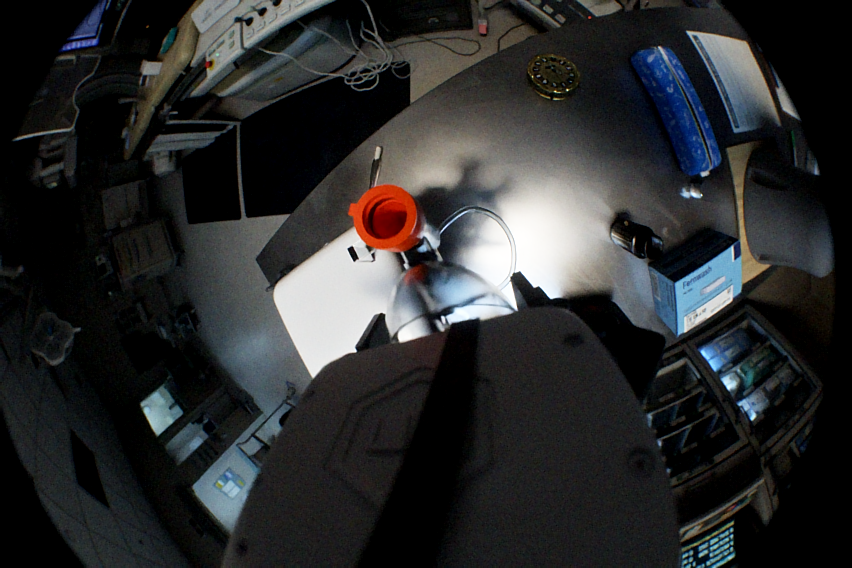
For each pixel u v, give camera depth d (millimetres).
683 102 103
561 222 304
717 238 157
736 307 548
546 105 239
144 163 2380
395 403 56
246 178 1534
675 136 151
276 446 54
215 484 2477
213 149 1546
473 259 377
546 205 303
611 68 165
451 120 297
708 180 155
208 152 1584
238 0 257
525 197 310
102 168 1621
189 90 642
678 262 210
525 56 212
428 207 368
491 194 326
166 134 858
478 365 56
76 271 1518
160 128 733
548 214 307
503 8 575
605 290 313
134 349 2881
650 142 192
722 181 135
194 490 1880
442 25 671
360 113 1083
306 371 2265
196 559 857
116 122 1466
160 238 2148
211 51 389
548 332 57
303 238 479
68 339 583
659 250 188
